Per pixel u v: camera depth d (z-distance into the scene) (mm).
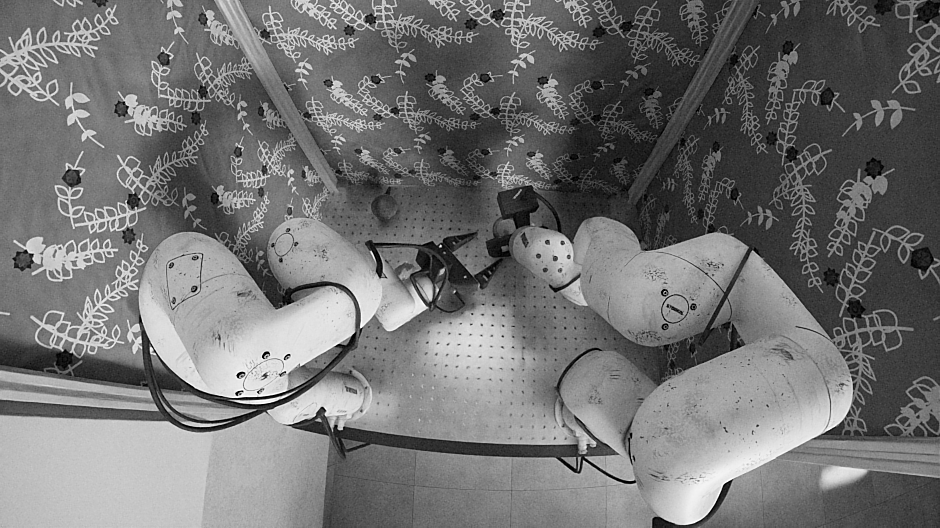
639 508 1208
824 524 1027
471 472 1329
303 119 734
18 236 195
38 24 182
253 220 623
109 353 298
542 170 876
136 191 345
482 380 723
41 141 210
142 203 356
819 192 311
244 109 557
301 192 809
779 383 158
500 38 541
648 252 275
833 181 289
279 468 917
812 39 293
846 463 208
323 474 1214
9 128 177
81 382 240
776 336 191
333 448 1339
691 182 631
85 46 237
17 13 161
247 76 548
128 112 315
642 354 736
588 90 628
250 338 207
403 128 762
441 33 537
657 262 251
